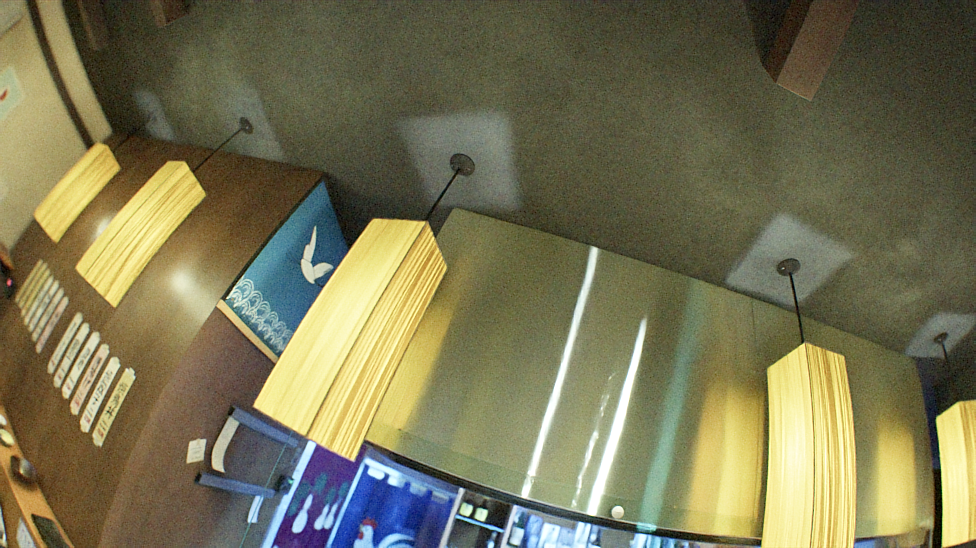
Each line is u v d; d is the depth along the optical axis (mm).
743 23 607
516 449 892
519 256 1267
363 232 915
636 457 897
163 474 794
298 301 1483
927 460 825
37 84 801
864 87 567
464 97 1002
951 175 557
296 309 1481
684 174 982
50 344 748
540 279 1218
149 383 807
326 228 1551
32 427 528
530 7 745
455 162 1183
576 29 761
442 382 982
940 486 917
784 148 797
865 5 424
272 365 1398
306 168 1443
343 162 1357
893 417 962
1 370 555
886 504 750
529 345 1073
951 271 751
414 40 886
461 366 1015
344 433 673
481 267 1225
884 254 871
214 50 1010
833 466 603
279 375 664
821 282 1077
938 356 1054
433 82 985
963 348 935
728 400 1008
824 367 764
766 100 724
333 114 1171
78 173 997
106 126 1601
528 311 1142
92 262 712
